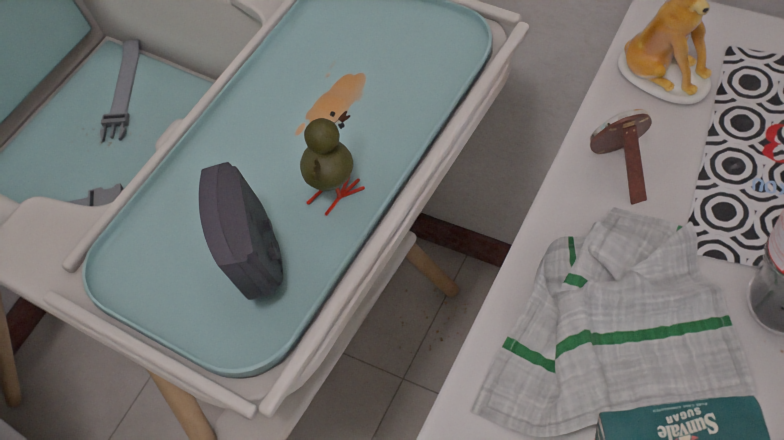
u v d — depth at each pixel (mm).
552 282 768
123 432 1540
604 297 730
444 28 921
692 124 846
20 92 1168
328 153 778
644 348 732
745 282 753
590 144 805
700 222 787
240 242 693
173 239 821
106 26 1247
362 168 838
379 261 789
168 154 860
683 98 854
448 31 918
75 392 1592
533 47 1139
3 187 1126
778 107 842
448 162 842
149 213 841
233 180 722
